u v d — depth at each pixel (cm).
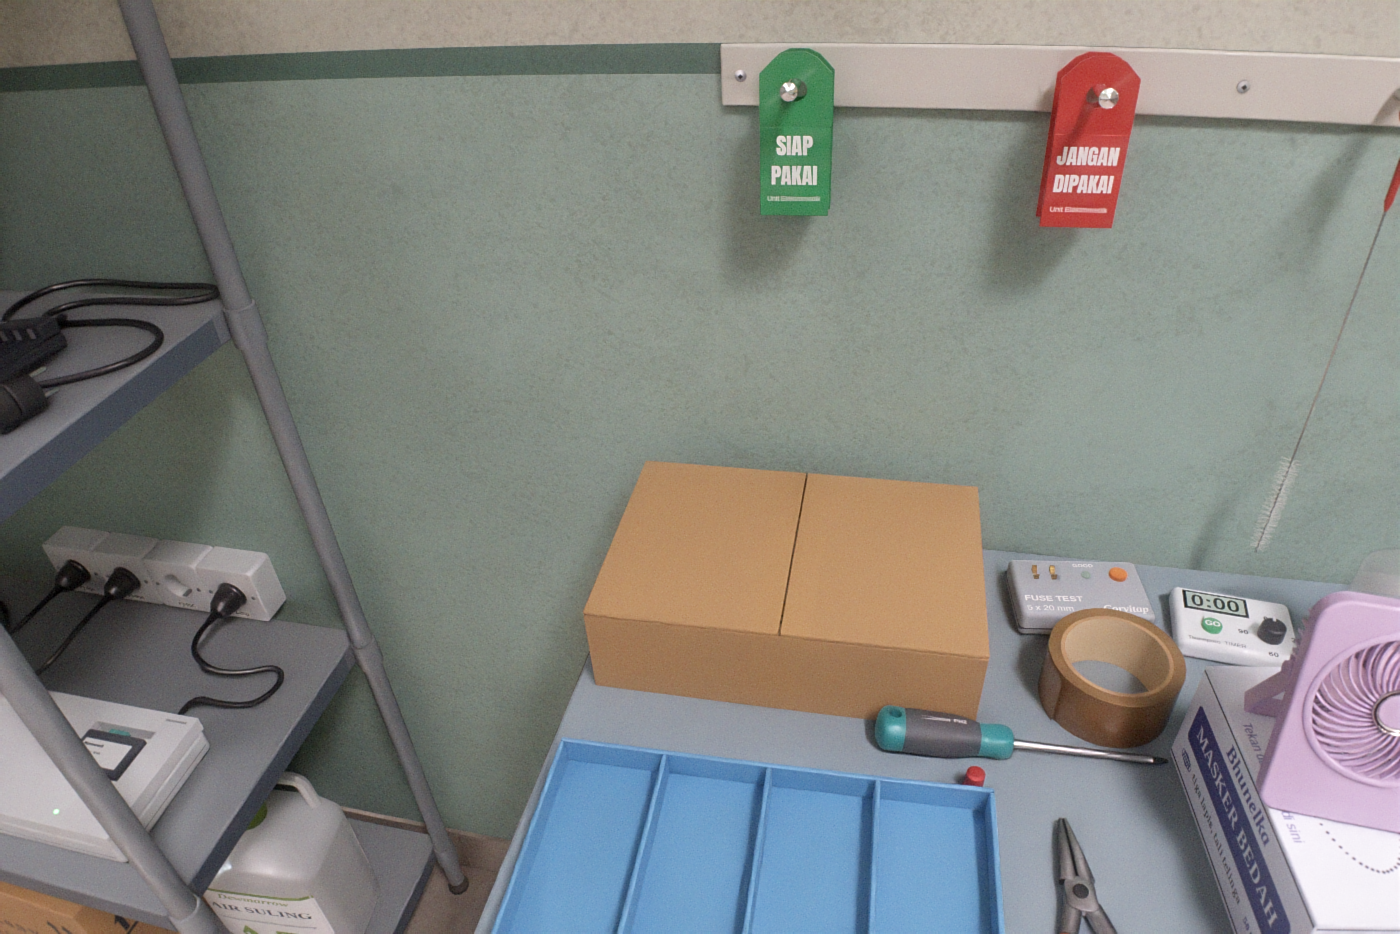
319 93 74.8
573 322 82.7
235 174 81.2
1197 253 66.9
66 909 107.6
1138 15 58.8
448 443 94.6
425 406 92.3
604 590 71.3
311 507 97.7
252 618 114.1
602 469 92.1
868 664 66.7
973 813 62.8
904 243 71.7
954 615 67.2
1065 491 81.6
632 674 72.7
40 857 88.0
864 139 67.6
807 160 65.0
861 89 65.0
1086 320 72.0
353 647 110.4
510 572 104.0
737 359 81.2
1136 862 59.4
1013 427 79.0
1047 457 80.0
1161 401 74.5
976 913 56.9
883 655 65.8
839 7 62.7
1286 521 78.3
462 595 108.3
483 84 71.5
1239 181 63.3
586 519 96.6
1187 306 69.4
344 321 88.3
